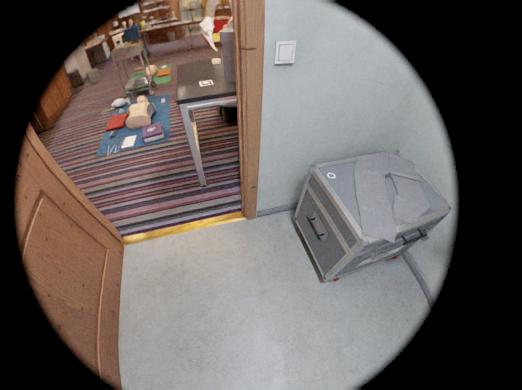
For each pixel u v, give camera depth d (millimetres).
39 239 667
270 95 807
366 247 745
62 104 3190
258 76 721
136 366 931
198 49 5220
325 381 853
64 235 827
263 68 702
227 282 1217
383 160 981
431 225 827
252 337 1018
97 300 957
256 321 1069
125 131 2448
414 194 825
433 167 916
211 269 1274
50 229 744
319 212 991
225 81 1273
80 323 768
